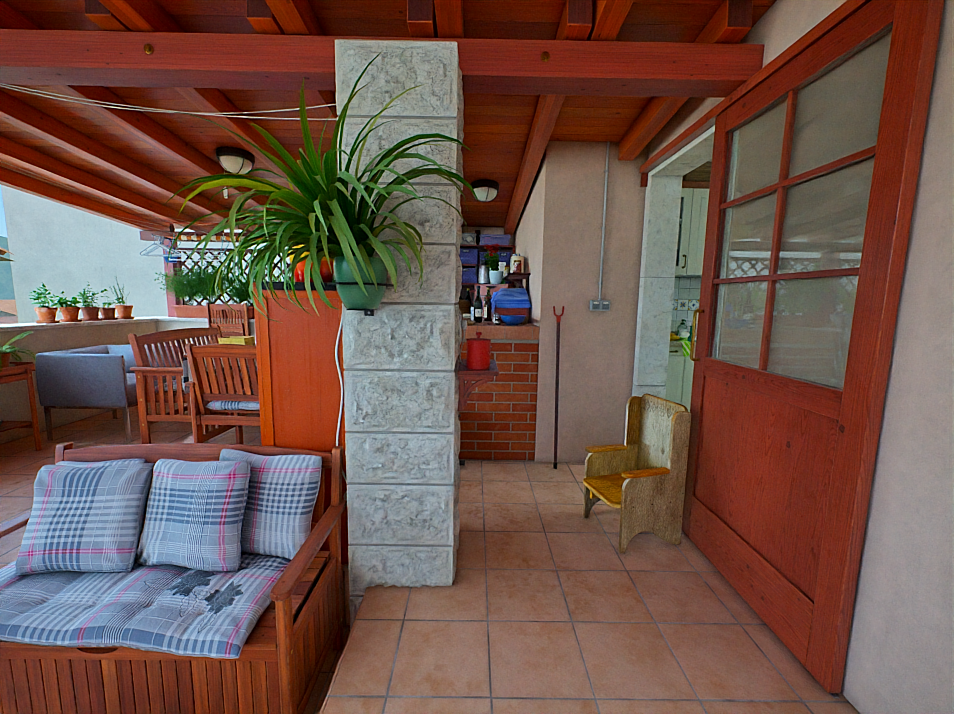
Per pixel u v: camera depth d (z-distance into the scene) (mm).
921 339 1138
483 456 3271
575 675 1413
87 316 4333
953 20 1074
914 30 1117
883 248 1192
